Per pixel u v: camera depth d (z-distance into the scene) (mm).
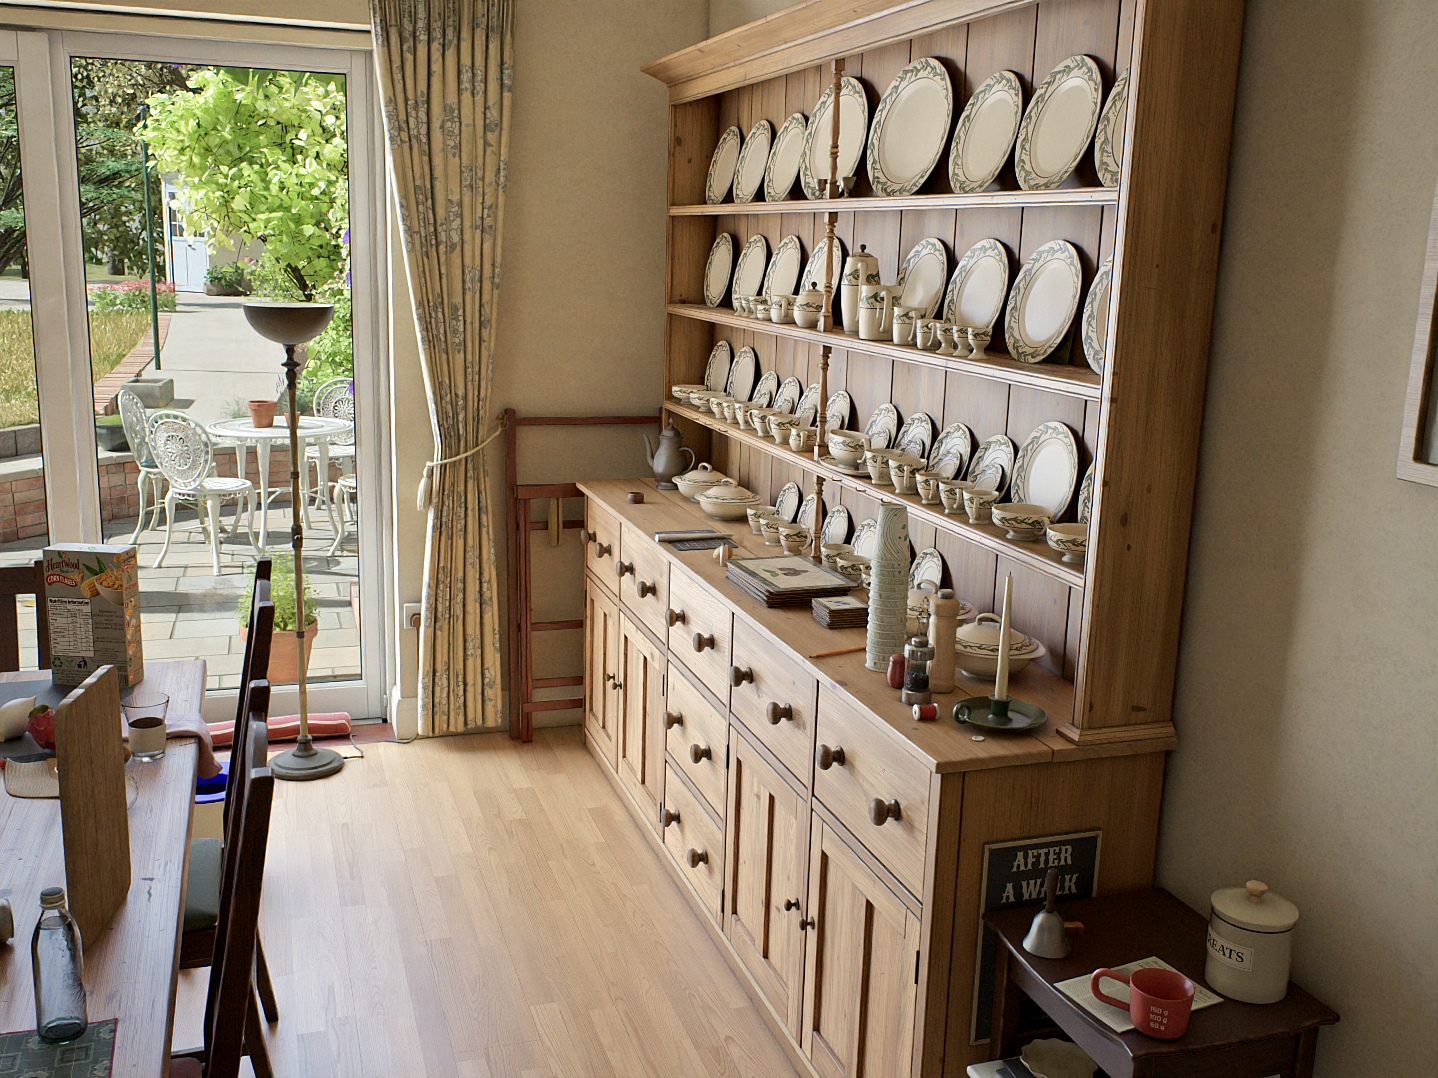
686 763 3741
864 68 3497
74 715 1934
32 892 2164
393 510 4892
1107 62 2513
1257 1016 2064
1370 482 2009
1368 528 2016
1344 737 2077
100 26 4298
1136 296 2232
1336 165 2047
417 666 4871
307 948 3493
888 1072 2594
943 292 3075
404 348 4678
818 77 3779
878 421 3478
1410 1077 1982
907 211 3300
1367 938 2050
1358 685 2047
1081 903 2404
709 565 3591
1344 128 2029
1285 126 2144
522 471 4899
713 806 3526
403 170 4421
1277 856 2227
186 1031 3118
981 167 2883
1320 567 2111
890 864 2523
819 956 2891
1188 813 2439
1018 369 2530
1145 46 2142
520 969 3424
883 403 3469
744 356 4418
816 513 3529
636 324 4920
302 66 4602
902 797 2464
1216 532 2338
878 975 2620
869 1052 2675
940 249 3126
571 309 4834
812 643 2921
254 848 1800
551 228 4752
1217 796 2362
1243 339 2255
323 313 4292
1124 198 2200
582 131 4717
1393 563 1974
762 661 3134
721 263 4574
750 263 4313
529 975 3397
